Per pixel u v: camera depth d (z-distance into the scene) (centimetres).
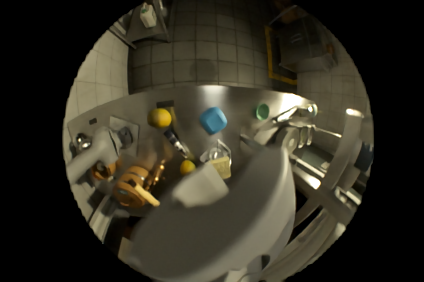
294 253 12.9
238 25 83.0
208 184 10.0
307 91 117.9
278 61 118.6
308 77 106.8
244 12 72.0
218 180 12.1
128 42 45.3
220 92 33.1
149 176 34.8
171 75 93.6
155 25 46.3
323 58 49.1
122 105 24.2
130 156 31.3
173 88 28.2
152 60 78.9
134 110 26.5
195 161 40.7
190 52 88.3
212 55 96.3
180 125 33.5
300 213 14.8
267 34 95.2
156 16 40.3
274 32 94.5
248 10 70.2
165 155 35.9
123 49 47.7
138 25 38.4
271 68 121.1
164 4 32.5
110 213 26.1
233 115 37.8
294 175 16.2
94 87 29.8
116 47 36.7
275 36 98.3
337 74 55.5
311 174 54.5
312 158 86.9
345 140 7.2
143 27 42.5
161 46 74.7
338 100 68.3
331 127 88.2
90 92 27.2
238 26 83.8
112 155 18.9
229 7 64.9
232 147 43.3
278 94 39.9
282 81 134.6
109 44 26.3
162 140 33.5
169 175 39.7
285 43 83.8
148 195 22.0
